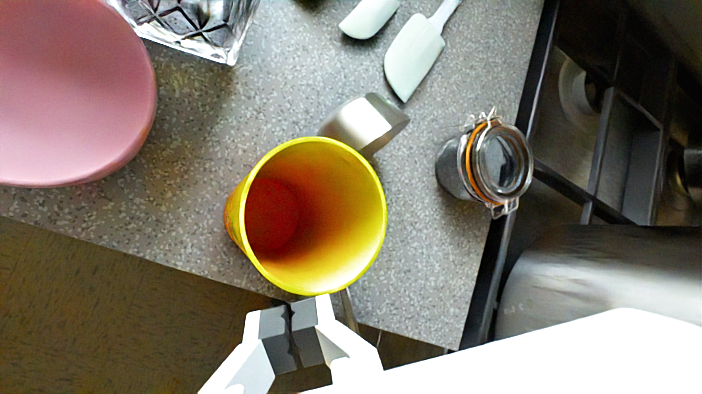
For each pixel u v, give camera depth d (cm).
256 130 29.3
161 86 26.4
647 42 57.3
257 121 29.4
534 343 8.3
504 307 37.2
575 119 52.2
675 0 55.2
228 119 28.4
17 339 91.5
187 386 107.8
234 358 10.9
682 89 67.1
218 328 112.5
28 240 93.7
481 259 40.7
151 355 104.2
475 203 39.0
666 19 58.3
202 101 27.6
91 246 99.5
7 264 91.5
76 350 96.7
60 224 23.4
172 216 26.3
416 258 35.3
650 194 53.2
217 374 10.4
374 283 33.1
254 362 11.2
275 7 30.5
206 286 111.7
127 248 24.9
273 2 30.5
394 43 34.8
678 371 7.0
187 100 27.2
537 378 7.5
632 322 8.2
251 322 12.4
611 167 56.0
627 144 58.3
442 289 36.4
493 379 7.7
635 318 8.3
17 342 91.5
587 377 7.3
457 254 37.5
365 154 33.2
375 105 26.2
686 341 7.4
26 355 92.1
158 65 26.4
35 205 22.9
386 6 33.9
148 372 103.6
